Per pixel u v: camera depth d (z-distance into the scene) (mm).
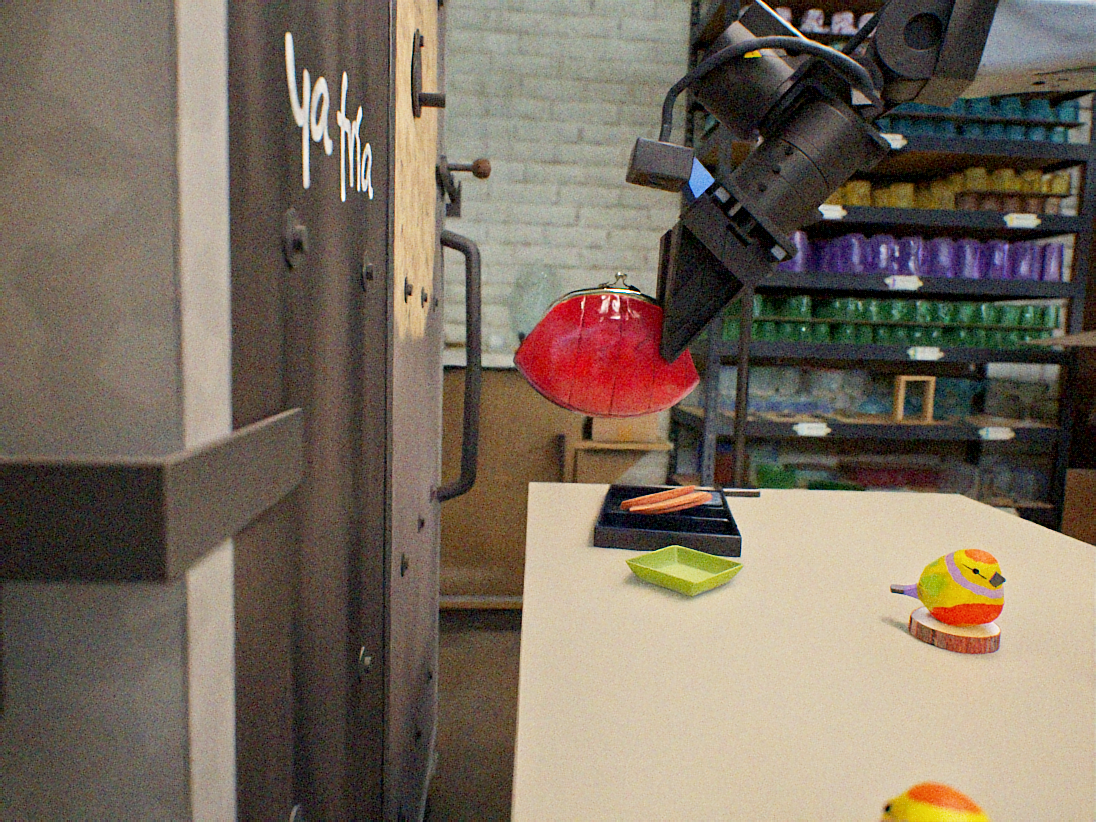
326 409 487
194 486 255
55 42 244
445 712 1924
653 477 3247
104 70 246
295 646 424
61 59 245
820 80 535
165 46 247
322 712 497
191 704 271
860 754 439
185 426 261
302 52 408
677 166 509
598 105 3067
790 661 563
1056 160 2799
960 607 593
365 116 601
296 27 395
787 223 510
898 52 486
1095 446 3115
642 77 3066
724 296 518
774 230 484
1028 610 689
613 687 512
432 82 1164
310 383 444
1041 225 2649
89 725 269
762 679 532
